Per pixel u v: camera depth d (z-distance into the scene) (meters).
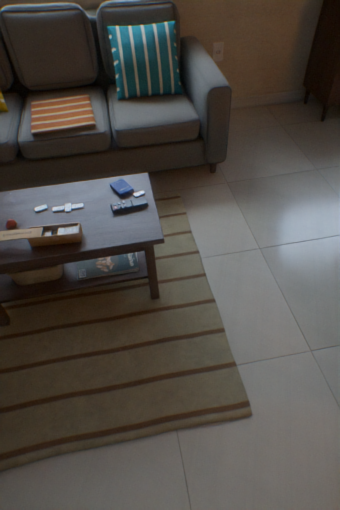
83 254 1.350
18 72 2.212
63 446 1.283
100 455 1.267
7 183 2.127
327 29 2.536
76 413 1.360
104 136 2.010
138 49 2.082
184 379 1.436
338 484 1.197
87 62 2.223
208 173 2.397
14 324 1.637
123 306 1.683
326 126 2.758
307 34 2.692
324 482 1.199
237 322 1.610
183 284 1.758
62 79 2.248
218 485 1.197
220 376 1.437
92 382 1.440
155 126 2.033
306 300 1.681
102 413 1.356
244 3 2.471
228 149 2.589
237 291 1.727
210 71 2.032
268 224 2.041
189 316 1.633
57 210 1.494
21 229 1.365
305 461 1.238
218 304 1.679
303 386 1.409
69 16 2.088
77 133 1.990
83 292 1.747
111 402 1.384
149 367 1.475
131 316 1.644
